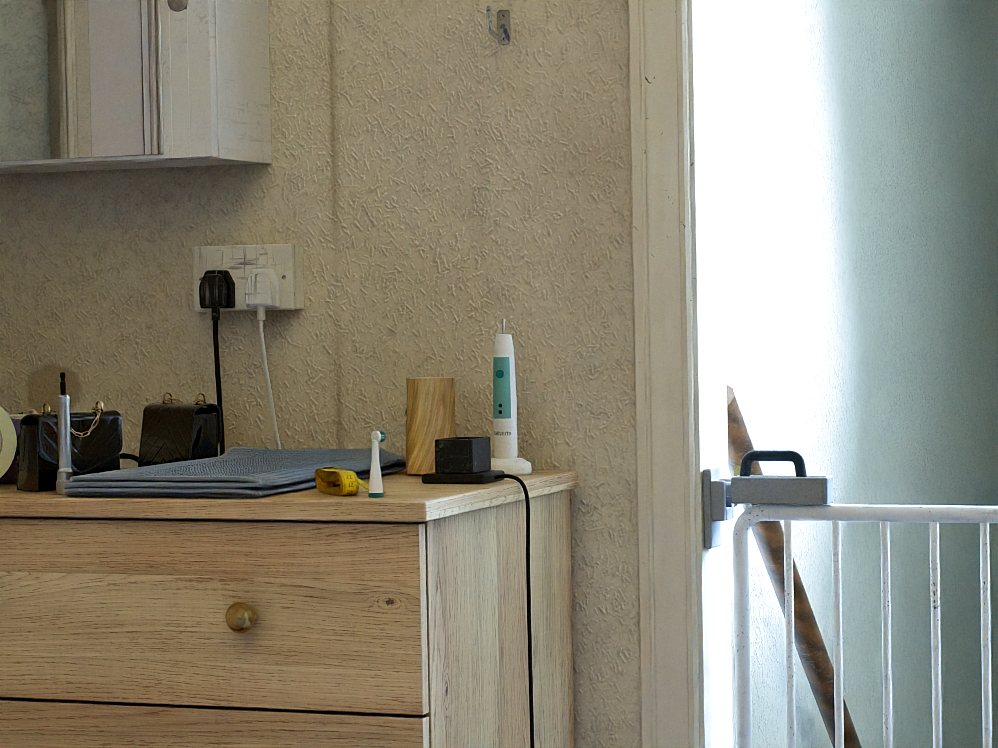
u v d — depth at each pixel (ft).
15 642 9.838
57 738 9.786
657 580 10.654
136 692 9.657
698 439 10.643
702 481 10.675
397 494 9.542
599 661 10.833
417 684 9.246
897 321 16.022
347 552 9.328
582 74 10.775
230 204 11.380
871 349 15.328
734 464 11.843
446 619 9.450
